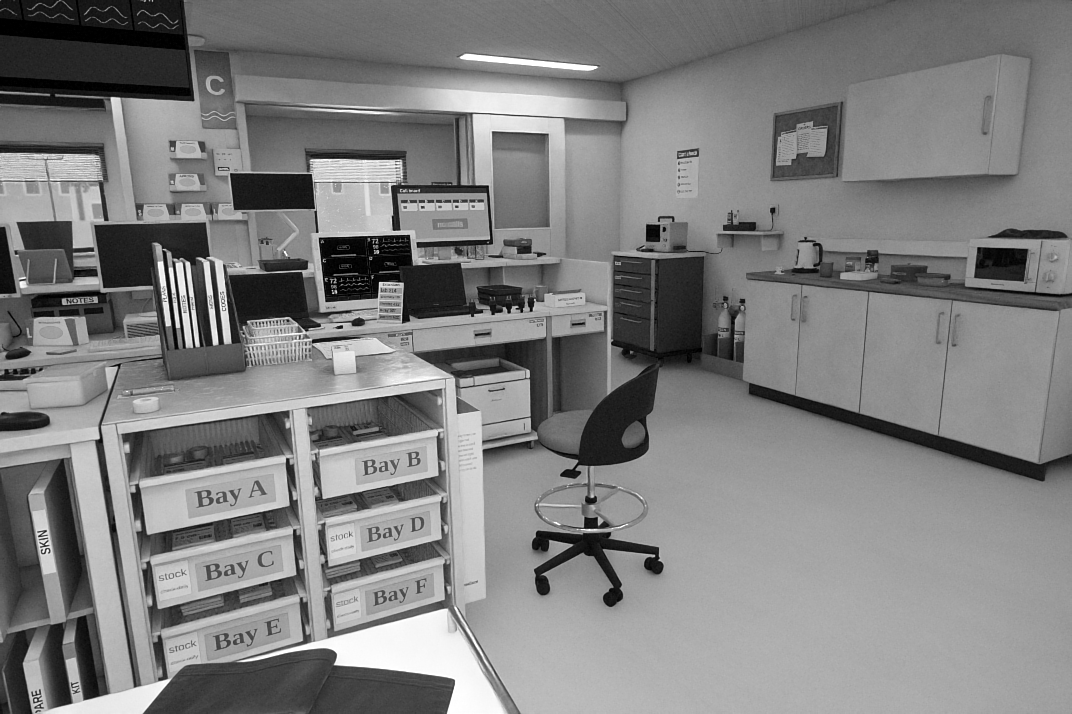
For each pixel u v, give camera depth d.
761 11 4.447
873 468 3.582
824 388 4.379
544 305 4.091
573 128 6.689
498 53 5.481
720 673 2.023
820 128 4.825
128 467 1.613
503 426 3.876
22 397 1.776
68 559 1.657
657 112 6.407
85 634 1.774
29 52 3.255
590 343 4.247
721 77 5.640
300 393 1.746
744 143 5.499
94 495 1.543
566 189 6.768
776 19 4.642
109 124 7.922
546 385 3.953
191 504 1.653
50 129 7.674
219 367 1.974
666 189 6.417
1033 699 1.894
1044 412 3.269
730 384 5.348
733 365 5.523
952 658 2.071
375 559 2.252
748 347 4.929
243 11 4.239
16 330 3.377
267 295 3.556
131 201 4.946
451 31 4.794
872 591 2.439
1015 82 3.603
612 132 6.904
